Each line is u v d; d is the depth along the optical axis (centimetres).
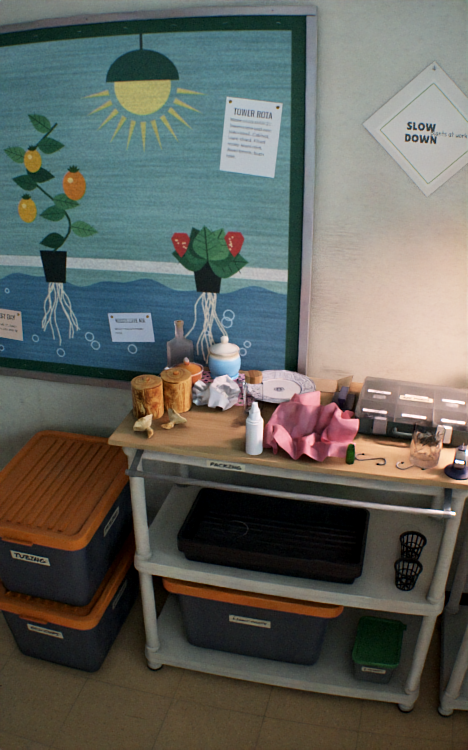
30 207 210.8
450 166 174.7
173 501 223.0
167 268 208.4
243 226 196.6
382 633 205.7
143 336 220.7
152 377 185.5
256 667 208.1
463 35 158.5
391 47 165.1
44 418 248.2
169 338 218.8
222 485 167.4
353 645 215.5
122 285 214.8
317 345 208.5
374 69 169.0
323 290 200.4
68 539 183.6
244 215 195.0
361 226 189.2
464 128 169.2
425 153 175.1
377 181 182.4
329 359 209.5
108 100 189.4
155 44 178.8
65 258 215.7
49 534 185.4
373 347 204.1
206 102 183.0
